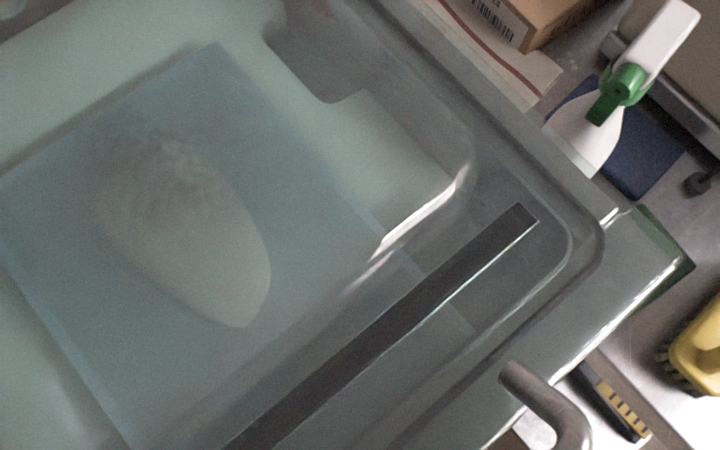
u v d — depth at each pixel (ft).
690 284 1.976
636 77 1.188
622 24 2.064
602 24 2.289
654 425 1.905
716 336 1.797
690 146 2.138
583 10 2.185
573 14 2.144
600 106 1.328
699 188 2.044
